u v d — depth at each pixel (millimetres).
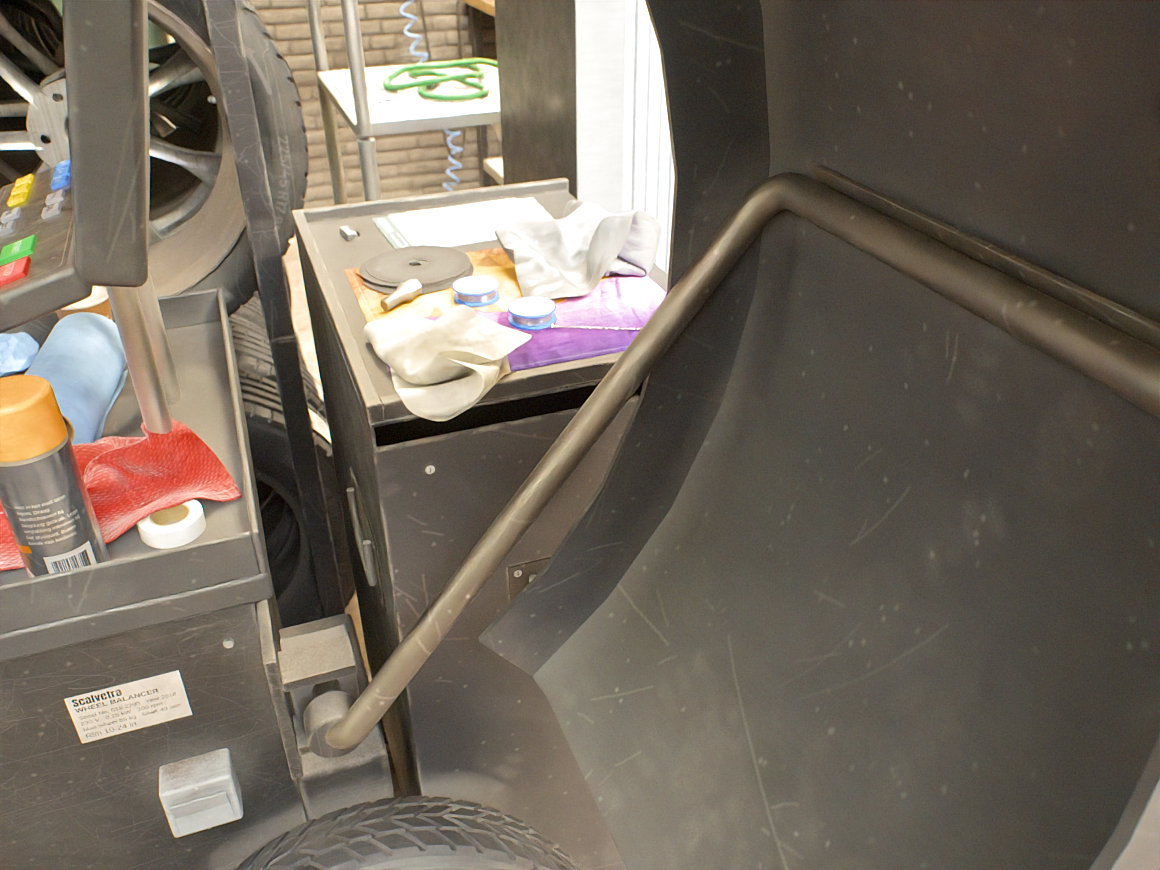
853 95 651
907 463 672
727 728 782
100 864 1001
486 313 1045
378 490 893
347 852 973
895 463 683
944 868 605
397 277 1114
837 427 741
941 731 627
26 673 860
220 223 1472
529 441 926
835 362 743
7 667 850
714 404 868
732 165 754
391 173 4389
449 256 1170
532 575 1005
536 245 1150
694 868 744
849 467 728
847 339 729
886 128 630
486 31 4233
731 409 865
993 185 554
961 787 607
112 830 984
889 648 675
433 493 916
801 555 766
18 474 769
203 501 978
